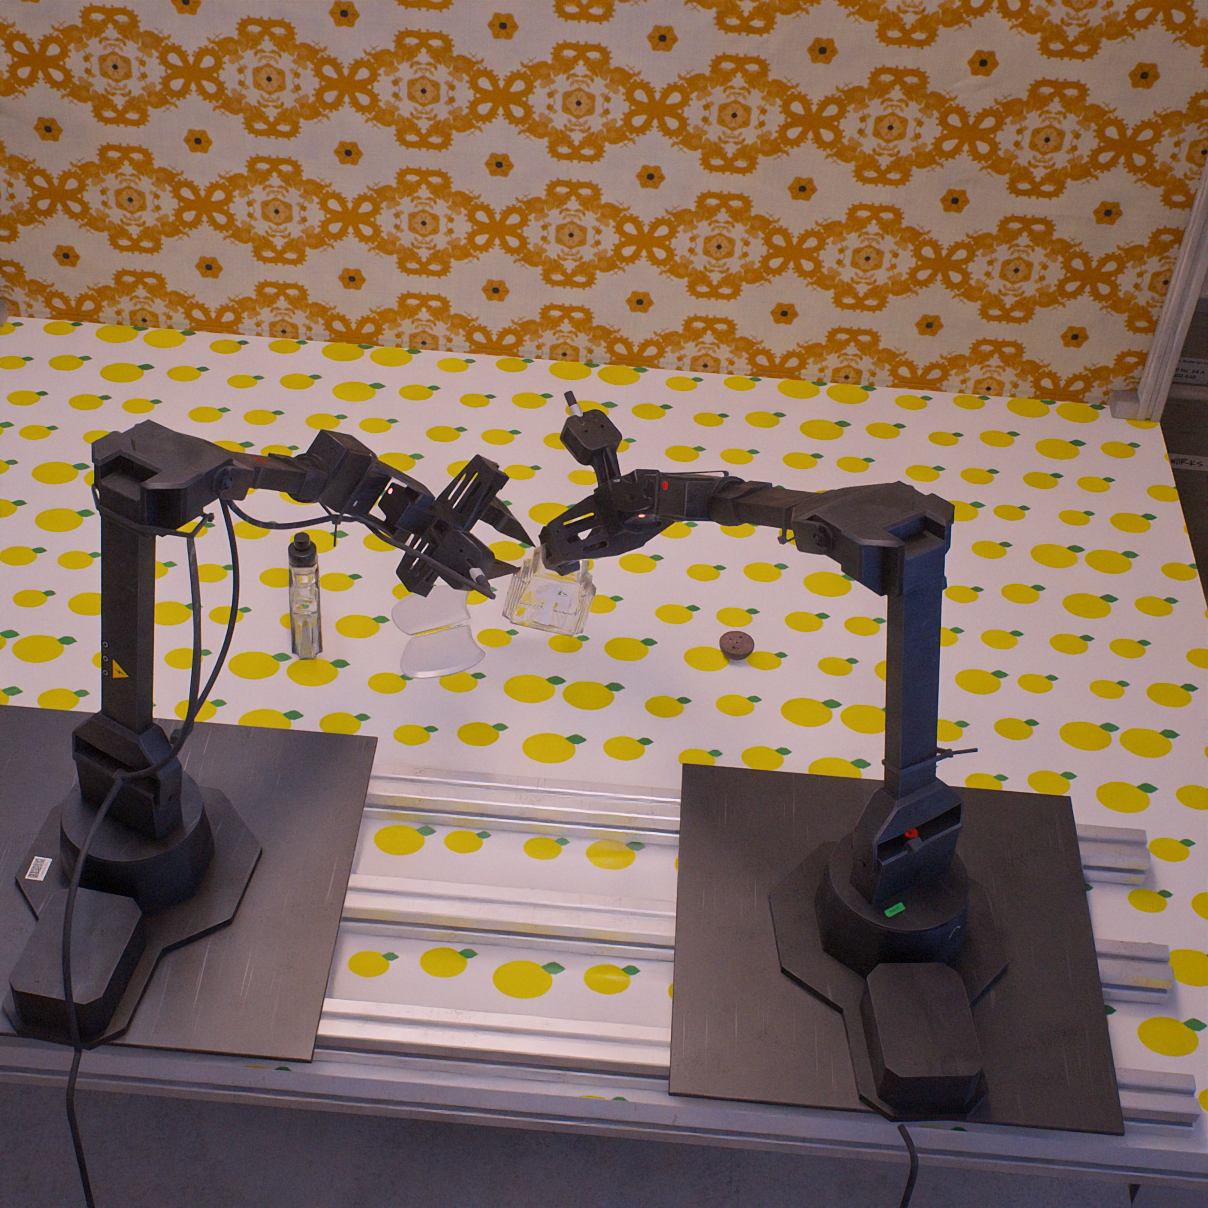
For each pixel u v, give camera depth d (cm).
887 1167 229.0
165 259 245.4
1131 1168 172.5
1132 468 239.9
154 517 155.0
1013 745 203.1
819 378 250.2
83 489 227.2
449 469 233.3
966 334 244.2
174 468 154.2
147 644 162.1
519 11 220.0
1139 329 241.9
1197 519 271.6
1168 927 185.8
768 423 243.3
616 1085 169.1
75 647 207.3
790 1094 164.4
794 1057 167.2
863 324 244.3
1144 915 186.8
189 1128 228.4
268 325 250.9
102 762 170.3
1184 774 201.1
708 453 238.1
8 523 222.0
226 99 230.0
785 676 209.2
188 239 243.2
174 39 225.4
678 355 249.4
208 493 156.6
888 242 236.3
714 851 184.2
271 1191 222.8
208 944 173.2
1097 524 231.4
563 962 179.3
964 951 175.6
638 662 209.8
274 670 206.2
